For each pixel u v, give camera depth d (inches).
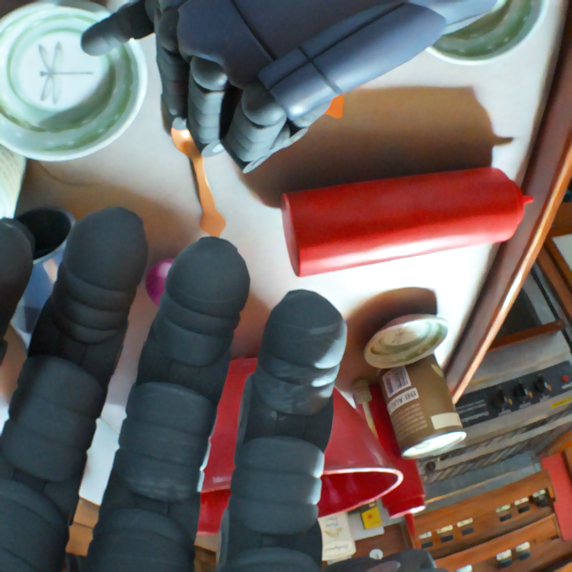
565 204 54.99
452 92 10.78
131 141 10.30
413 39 4.88
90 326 2.62
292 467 2.88
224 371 3.13
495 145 12.44
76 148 9.13
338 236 11.19
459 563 47.38
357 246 11.38
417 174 12.91
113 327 2.73
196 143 6.89
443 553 50.60
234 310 3.04
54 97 8.49
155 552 2.31
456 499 54.76
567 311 45.46
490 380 42.98
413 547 47.65
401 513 20.02
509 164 13.15
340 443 14.97
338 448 14.73
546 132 11.87
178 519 2.72
